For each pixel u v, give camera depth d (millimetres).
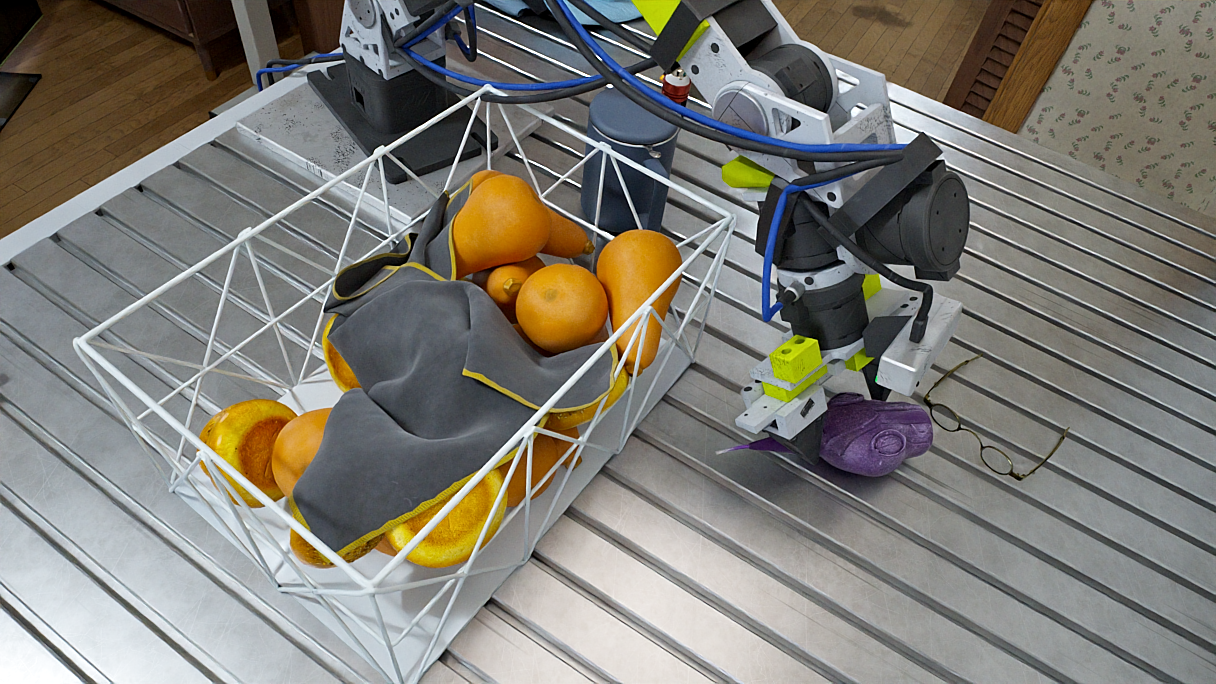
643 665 533
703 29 490
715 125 499
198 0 2082
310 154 808
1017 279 826
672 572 584
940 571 601
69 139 2077
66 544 552
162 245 725
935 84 2741
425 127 601
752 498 631
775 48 527
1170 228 914
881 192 474
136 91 2236
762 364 590
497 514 477
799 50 514
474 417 516
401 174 788
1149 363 769
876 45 2870
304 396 631
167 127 2150
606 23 535
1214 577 623
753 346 726
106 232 727
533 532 579
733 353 718
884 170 470
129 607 530
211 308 684
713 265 584
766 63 495
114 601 520
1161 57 1423
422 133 833
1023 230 879
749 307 758
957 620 588
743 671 537
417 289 570
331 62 943
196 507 562
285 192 787
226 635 514
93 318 665
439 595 459
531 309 570
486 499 474
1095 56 1478
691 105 962
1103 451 698
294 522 389
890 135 519
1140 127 1517
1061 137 1605
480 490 474
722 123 498
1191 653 580
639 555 596
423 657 515
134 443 594
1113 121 1535
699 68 514
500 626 539
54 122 2114
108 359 639
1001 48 1777
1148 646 580
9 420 594
